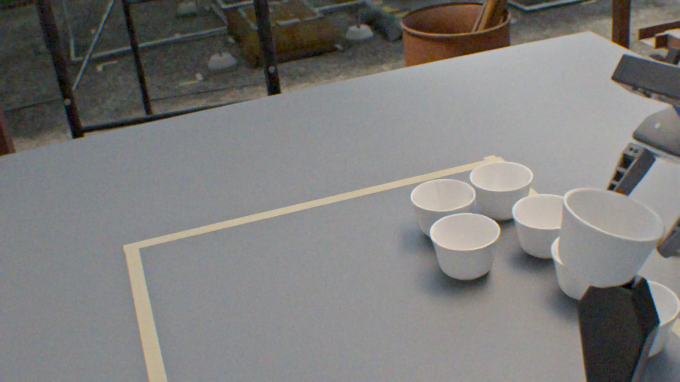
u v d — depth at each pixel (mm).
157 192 1325
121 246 1186
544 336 916
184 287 1077
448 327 949
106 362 953
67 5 6075
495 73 1629
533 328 931
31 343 999
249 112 1580
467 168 1287
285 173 1337
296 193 1273
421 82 1625
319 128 1480
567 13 4625
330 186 1282
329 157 1372
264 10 1852
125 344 981
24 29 5615
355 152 1378
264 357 935
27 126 3957
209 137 1496
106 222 1254
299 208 1230
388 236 1137
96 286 1099
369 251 1108
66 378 933
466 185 1119
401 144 1387
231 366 927
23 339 1008
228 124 1540
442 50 2708
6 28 5710
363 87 1633
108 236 1216
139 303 1054
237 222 1213
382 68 4119
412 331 950
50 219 1282
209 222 1222
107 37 5163
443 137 1395
